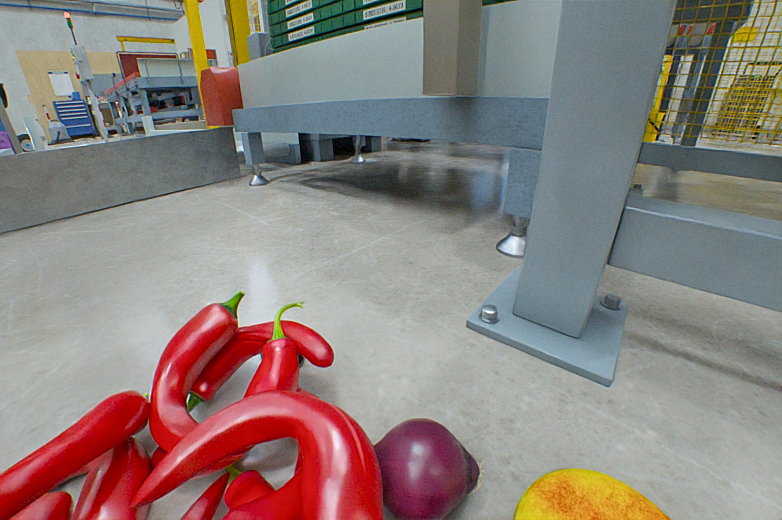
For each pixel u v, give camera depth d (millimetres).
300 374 303
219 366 260
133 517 161
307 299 423
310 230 653
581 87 238
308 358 256
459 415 258
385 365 314
